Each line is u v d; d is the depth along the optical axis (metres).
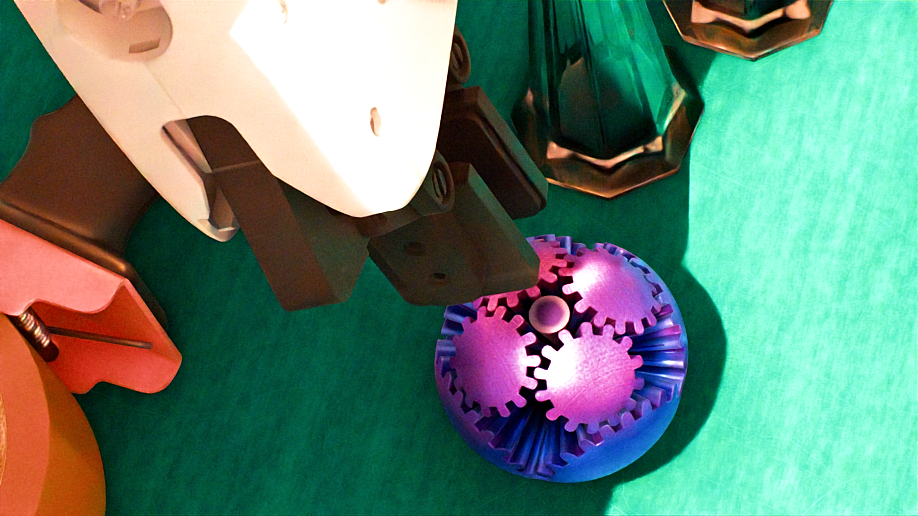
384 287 0.688
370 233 0.541
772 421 0.660
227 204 0.535
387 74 0.511
